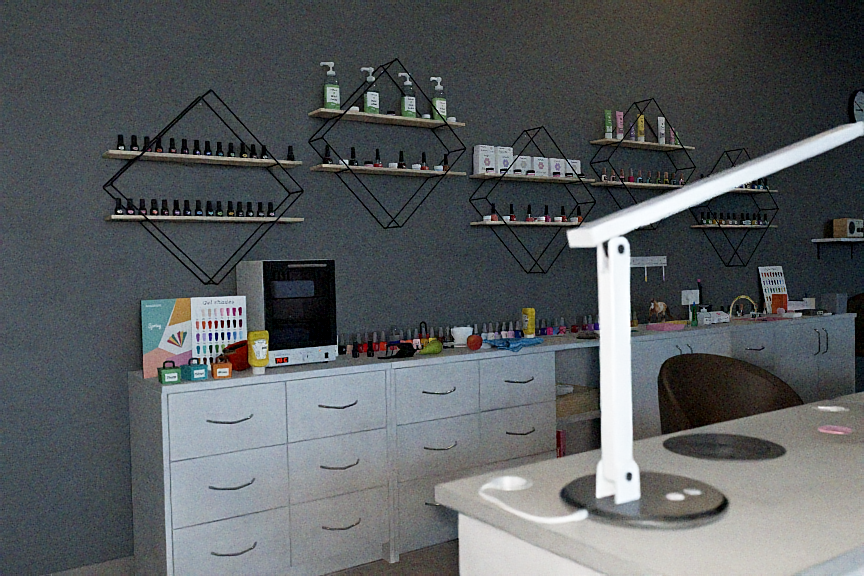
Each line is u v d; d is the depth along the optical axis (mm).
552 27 3886
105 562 2707
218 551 2487
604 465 957
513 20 3742
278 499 2601
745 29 4795
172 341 2639
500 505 993
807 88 5191
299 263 2759
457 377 3017
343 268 3234
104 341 2708
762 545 837
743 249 4804
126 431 2752
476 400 3071
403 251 3400
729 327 3976
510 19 3731
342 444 2736
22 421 2566
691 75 4504
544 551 952
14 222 2548
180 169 2851
